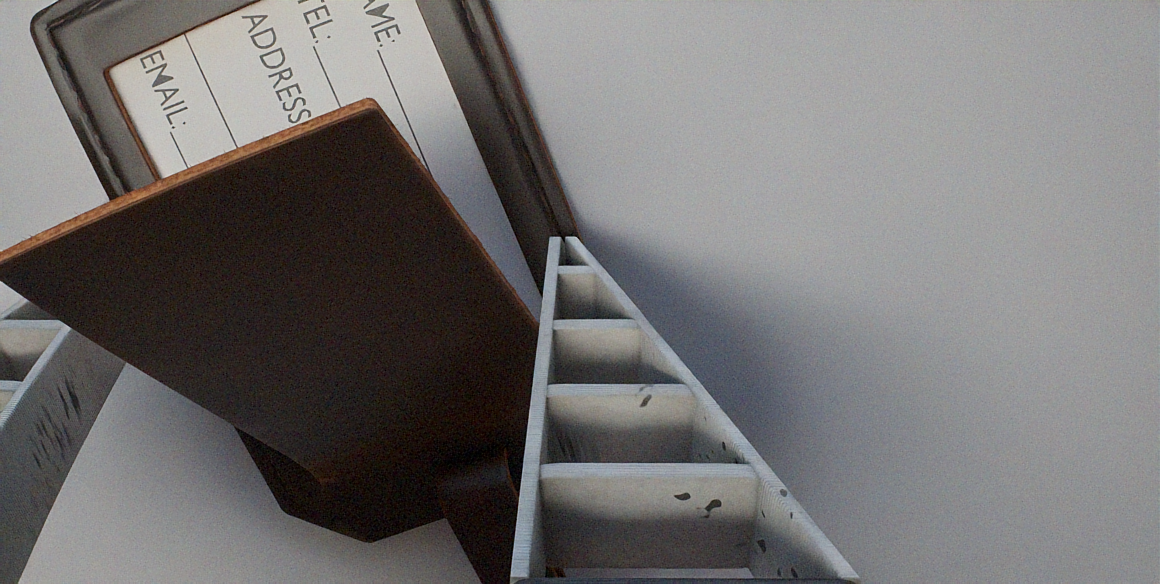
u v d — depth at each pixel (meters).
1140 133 0.156
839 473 0.178
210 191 0.101
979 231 0.161
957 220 0.160
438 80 0.147
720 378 0.170
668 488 0.103
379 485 0.168
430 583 0.184
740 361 0.169
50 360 0.121
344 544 0.180
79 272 0.106
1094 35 0.150
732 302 0.164
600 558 0.111
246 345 0.128
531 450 0.106
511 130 0.147
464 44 0.143
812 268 0.163
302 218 0.108
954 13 0.148
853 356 0.169
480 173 0.152
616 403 0.115
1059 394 0.173
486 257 0.125
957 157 0.156
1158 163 0.158
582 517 0.107
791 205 0.158
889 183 0.158
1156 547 0.187
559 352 0.128
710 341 0.167
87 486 0.174
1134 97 0.153
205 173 0.099
